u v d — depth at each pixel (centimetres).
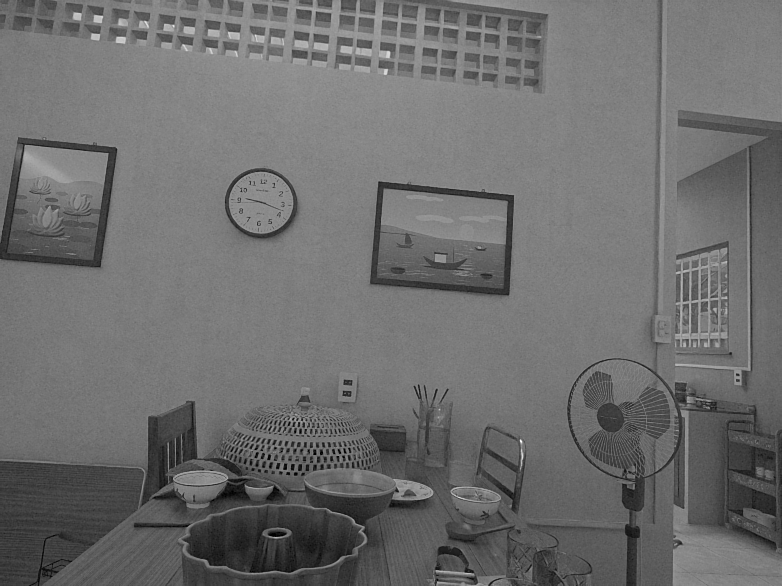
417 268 212.6
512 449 208.8
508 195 218.7
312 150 214.9
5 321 196.6
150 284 203.0
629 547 181.0
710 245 439.1
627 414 179.6
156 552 83.6
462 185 219.2
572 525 206.3
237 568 77.2
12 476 185.0
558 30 231.3
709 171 448.3
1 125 204.5
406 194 215.6
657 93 232.4
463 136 221.7
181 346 201.5
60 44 210.2
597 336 217.3
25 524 181.1
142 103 210.6
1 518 180.9
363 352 207.7
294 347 205.4
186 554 62.2
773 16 242.3
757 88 237.3
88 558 79.6
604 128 228.1
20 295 198.1
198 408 199.5
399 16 229.4
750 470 362.3
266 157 212.8
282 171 212.8
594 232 222.3
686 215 474.6
